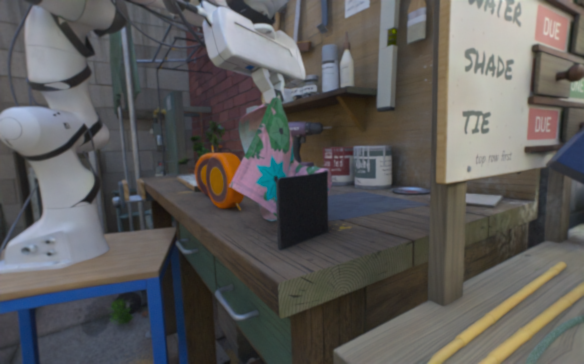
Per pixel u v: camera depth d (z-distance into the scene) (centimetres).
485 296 31.6
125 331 160.7
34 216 231.1
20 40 232.5
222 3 42.7
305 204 39.3
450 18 24.8
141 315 175.6
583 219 68.7
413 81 80.7
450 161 26.6
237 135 203.8
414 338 25.1
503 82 30.8
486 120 29.5
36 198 230.8
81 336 158.5
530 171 60.3
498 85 30.3
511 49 31.1
